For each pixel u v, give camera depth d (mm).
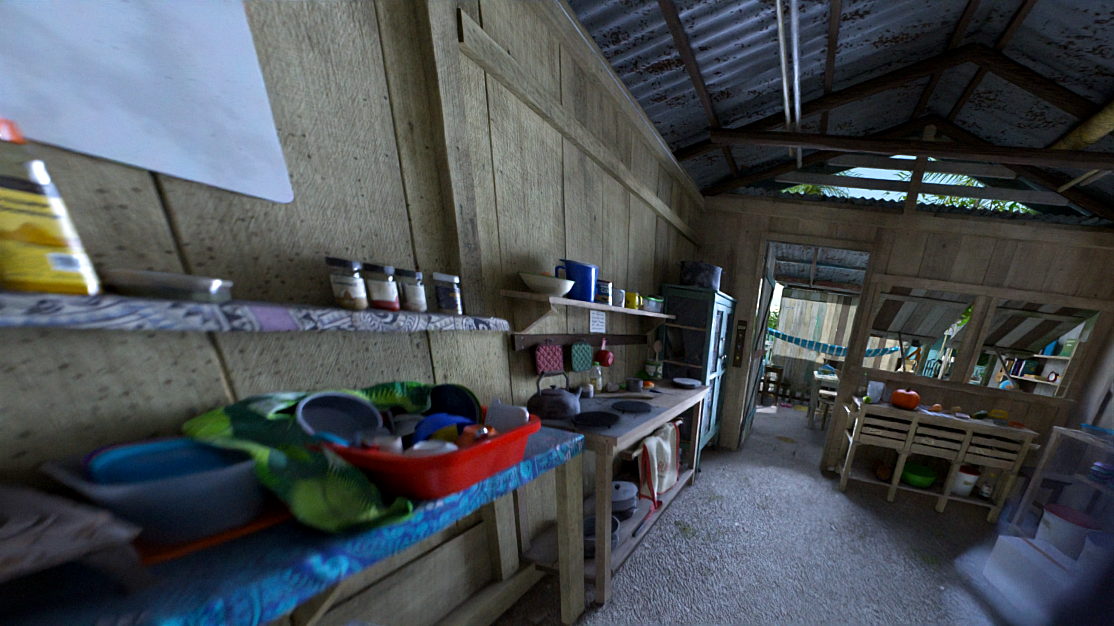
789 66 1751
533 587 1448
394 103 786
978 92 2064
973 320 2643
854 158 2509
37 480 482
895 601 1675
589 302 1316
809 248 4052
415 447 677
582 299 1357
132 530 415
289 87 634
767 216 2732
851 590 1706
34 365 466
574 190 1390
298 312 626
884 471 2735
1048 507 2257
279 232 655
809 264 4535
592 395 1608
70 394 493
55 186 458
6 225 393
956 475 2599
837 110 2158
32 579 389
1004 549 1866
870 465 3082
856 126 2396
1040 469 2374
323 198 703
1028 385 4393
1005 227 2413
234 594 440
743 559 1816
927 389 2877
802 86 1900
